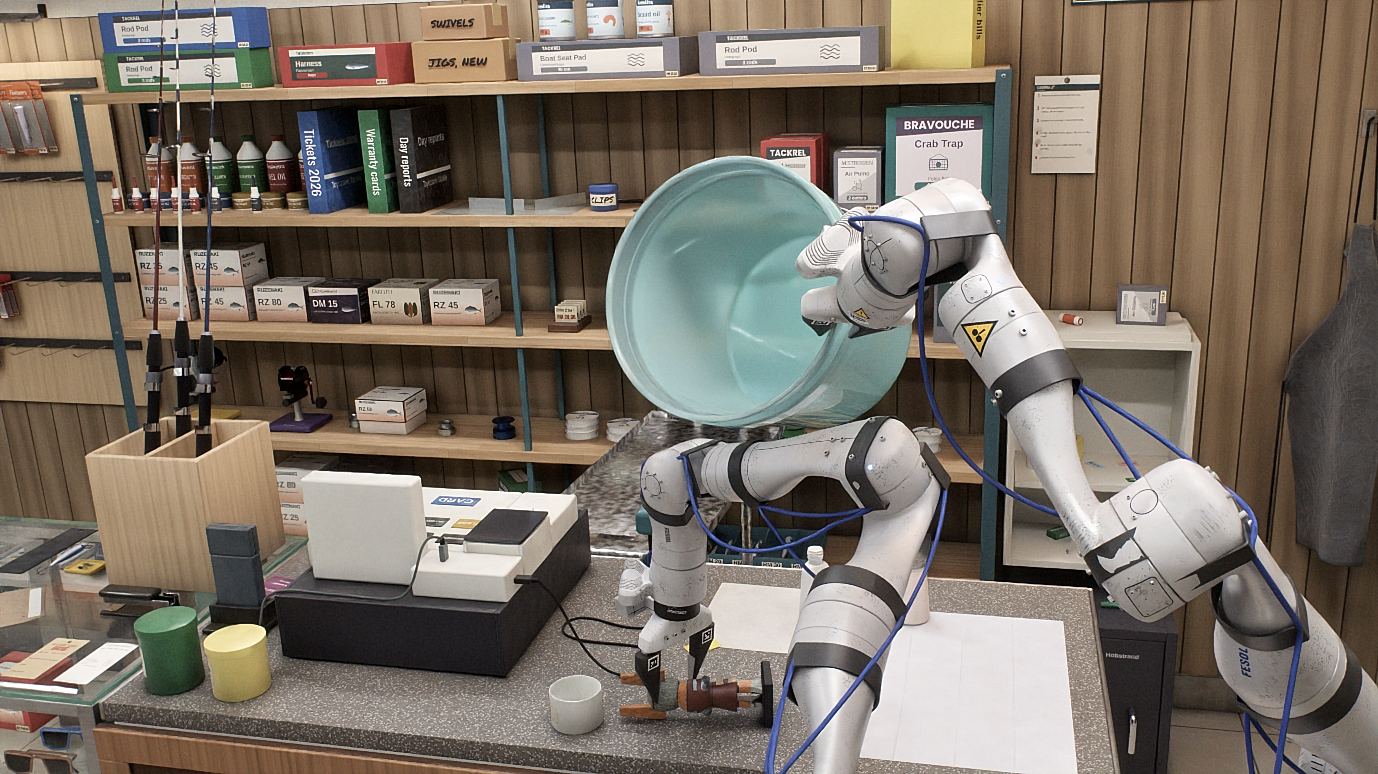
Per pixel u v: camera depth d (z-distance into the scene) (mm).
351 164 3317
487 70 3039
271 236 3569
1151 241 3018
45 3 3521
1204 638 3275
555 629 1930
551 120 3278
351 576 1872
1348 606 3164
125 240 3660
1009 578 3250
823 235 1190
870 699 1124
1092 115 2957
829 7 3034
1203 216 2975
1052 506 3259
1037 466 939
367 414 3423
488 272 3445
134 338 3752
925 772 1530
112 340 3763
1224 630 984
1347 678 985
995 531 3002
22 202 3704
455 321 3298
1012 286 978
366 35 3330
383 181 3151
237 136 3502
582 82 2921
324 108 3275
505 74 3036
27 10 3541
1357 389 2855
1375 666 3192
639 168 3260
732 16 3093
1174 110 2922
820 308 1235
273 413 3655
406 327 3300
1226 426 3104
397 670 1824
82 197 3651
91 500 3994
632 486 2552
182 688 1781
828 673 1112
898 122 2816
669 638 1595
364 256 3519
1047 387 945
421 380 3591
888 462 1255
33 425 3961
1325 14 2795
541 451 3239
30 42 3567
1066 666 1764
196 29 3154
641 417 3465
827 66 2813
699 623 1629
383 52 3048
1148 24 2882
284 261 3582
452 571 1794
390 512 1823
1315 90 2841
